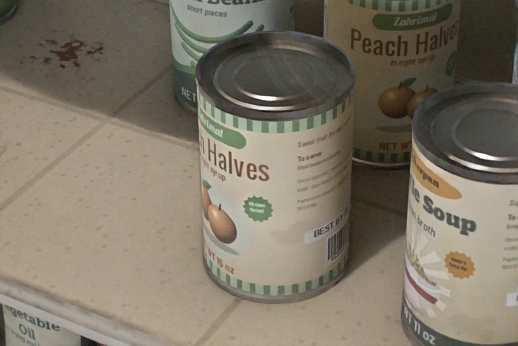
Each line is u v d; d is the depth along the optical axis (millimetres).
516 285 601
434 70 737
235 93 630
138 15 918
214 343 647
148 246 710
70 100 829
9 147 788
